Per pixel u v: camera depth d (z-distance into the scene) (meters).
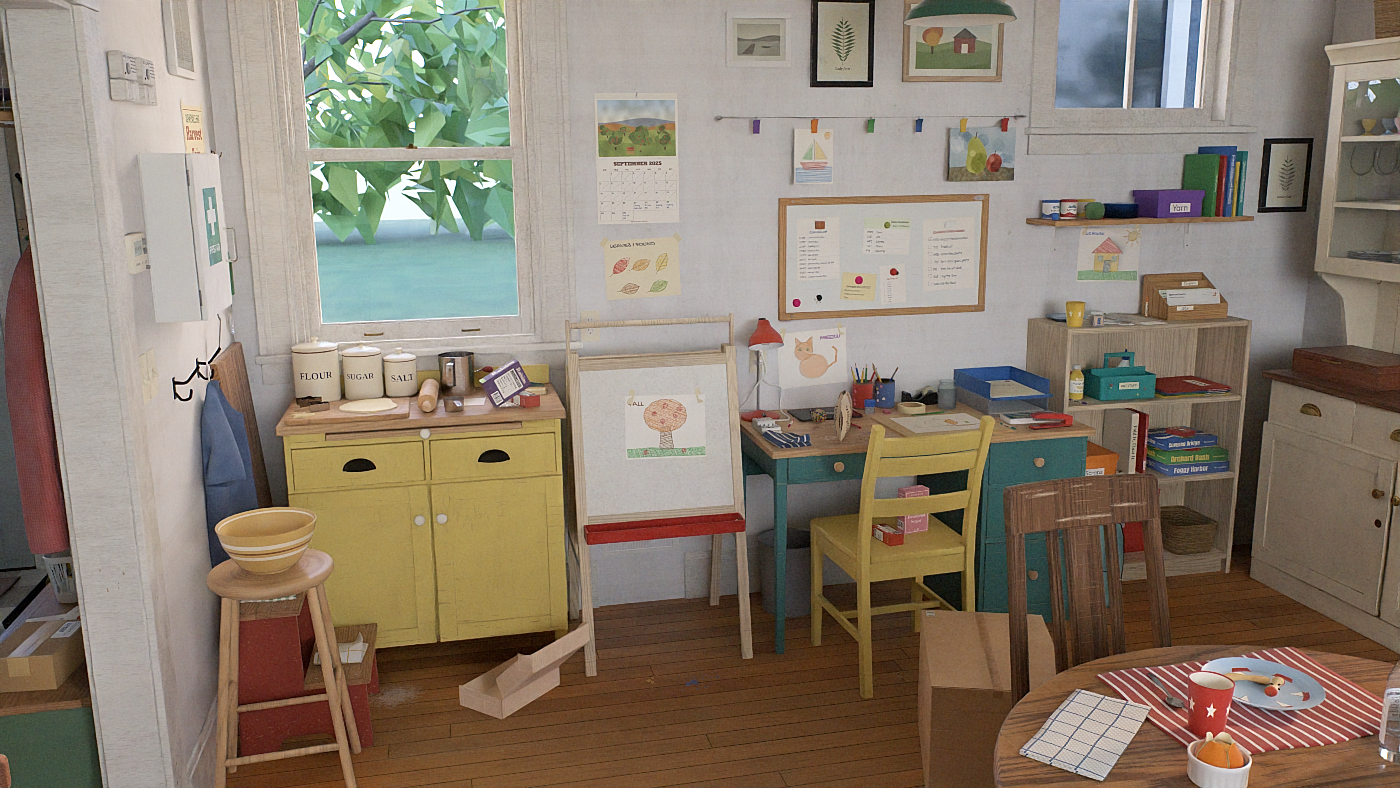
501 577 3.737
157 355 2.815
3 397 4.629
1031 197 4.380
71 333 2.410
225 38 3.643
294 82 3.804
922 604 3.825
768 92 4.070
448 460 3.629
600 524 3.735
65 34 2.296
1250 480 4.872
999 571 4.006
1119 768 1.764
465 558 3.697
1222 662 2.078
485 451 3.648
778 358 4.280
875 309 4.309
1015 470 3.939
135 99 2.627
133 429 2.504
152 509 2.621
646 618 4.201
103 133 2.408
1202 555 4.544
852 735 3.338
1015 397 4.154
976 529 3.994
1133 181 4.463
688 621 4.169
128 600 2.547
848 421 3.826
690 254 4.126
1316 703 1.919
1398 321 4.276
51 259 2.373
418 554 3.651
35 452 2.531
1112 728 1.877
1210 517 4.645
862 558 3.507
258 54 3.658
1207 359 4.607
